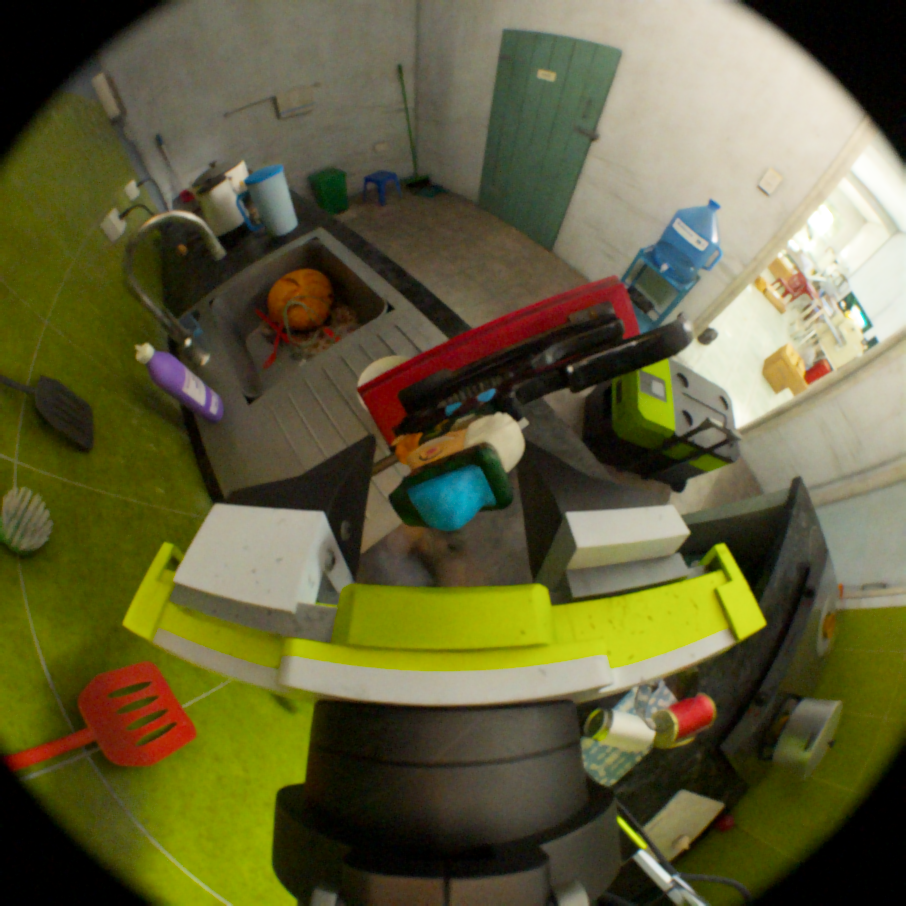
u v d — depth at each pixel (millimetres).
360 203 2004
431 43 769
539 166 1332
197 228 293
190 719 122
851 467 660
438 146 1729
